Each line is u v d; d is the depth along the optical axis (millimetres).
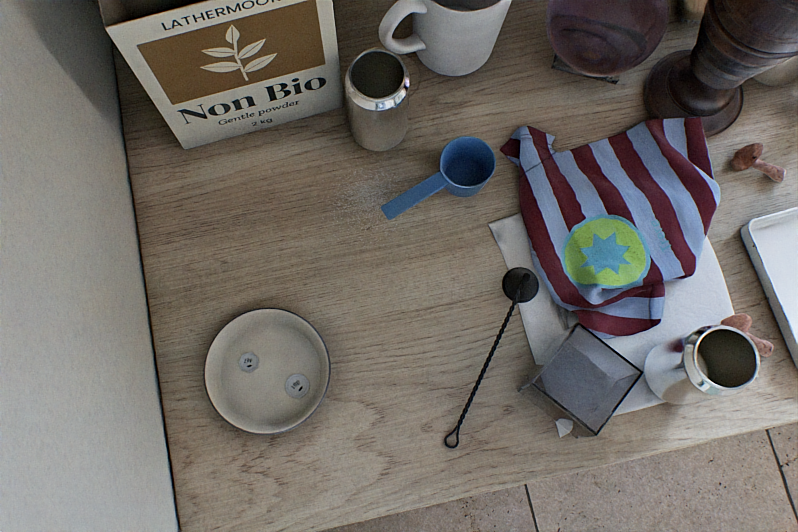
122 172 807
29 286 511
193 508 733
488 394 757
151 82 685
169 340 776
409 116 837
